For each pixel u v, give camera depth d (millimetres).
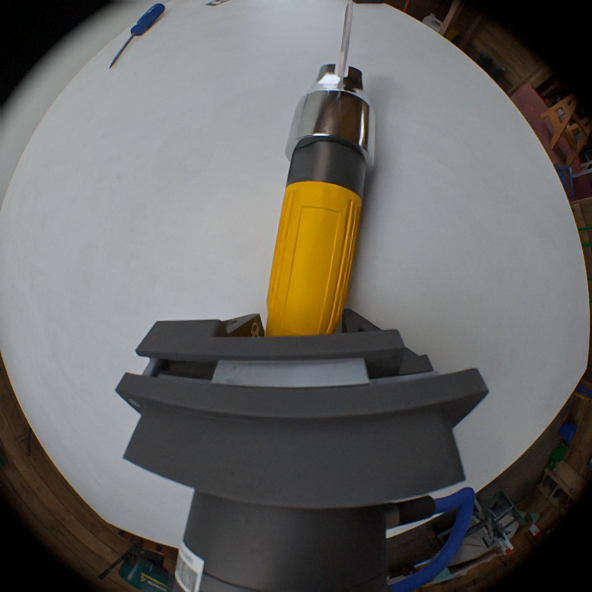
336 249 85
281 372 51
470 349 125
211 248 135
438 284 124
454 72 90
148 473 175
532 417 122
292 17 95
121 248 142
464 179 111
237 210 131
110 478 199
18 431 396
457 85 94
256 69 114
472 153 106
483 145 103
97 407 170
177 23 99
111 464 188
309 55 107
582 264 92
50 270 159
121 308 148
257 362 54
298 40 104
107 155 135
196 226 134
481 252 117
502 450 130
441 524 1188
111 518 269
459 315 124
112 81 122
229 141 125
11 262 184
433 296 125
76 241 148
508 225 110
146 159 132
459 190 113
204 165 129
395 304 128
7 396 433
